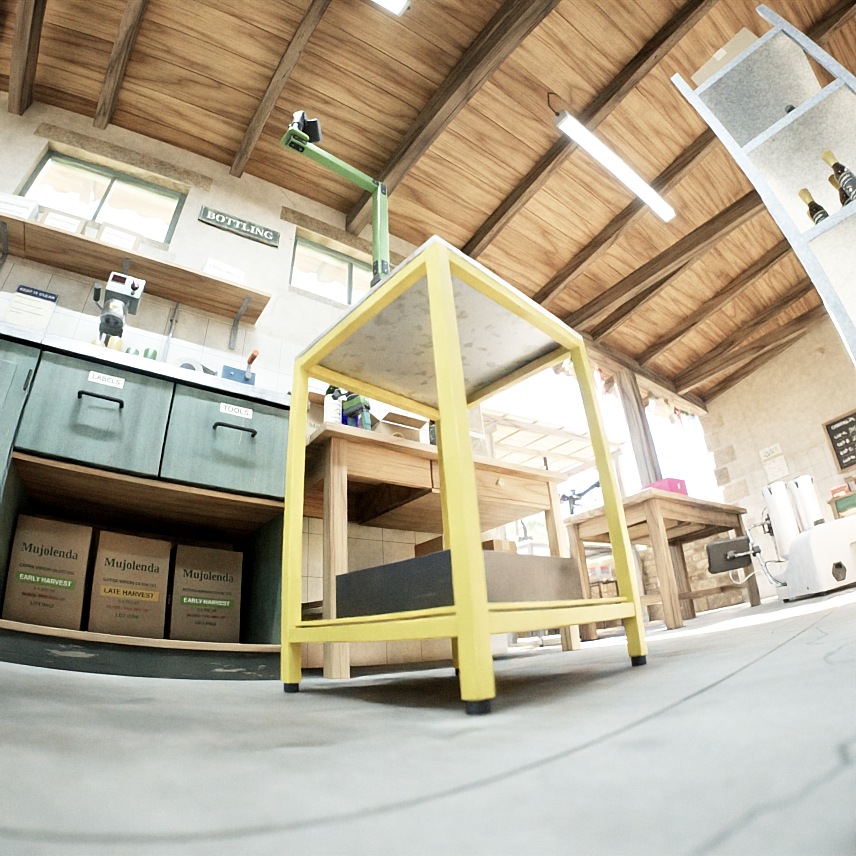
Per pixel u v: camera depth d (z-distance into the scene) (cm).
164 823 18.5
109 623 117.7
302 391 121.7
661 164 319.7
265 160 286.2
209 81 235.9
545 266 396.9
